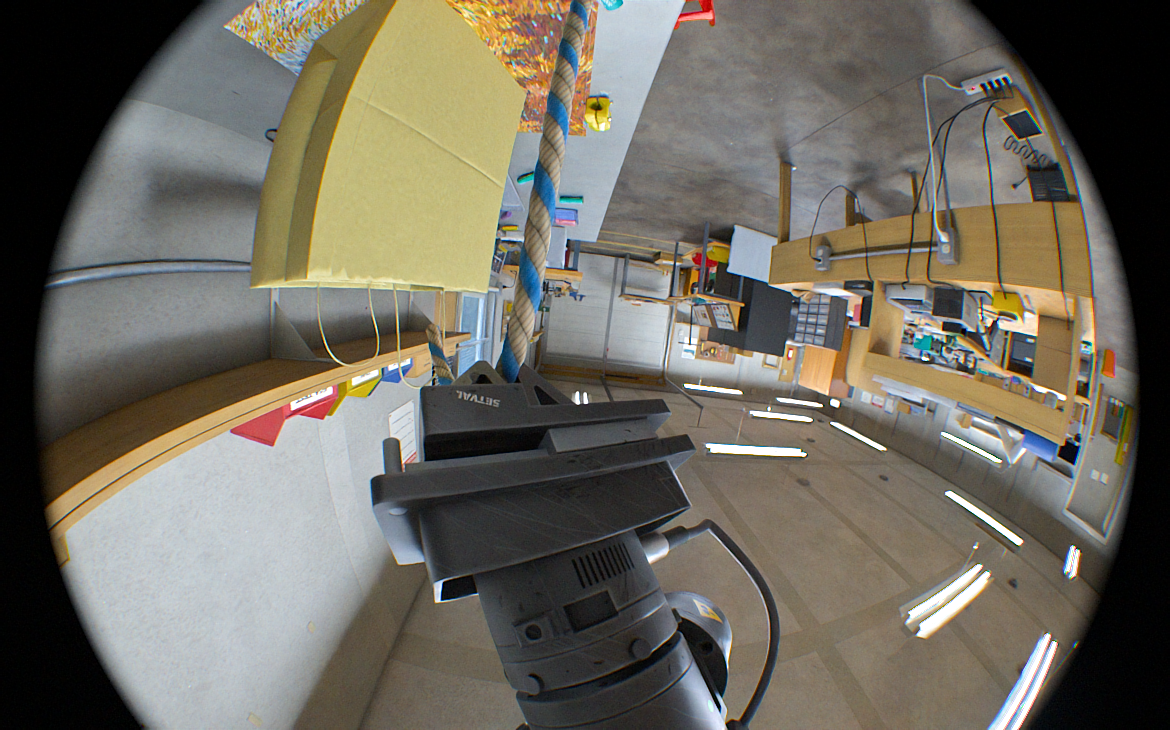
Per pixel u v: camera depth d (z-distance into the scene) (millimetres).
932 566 1442
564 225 1003
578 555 78
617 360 6440
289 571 511
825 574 1642
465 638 1146
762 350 3386
